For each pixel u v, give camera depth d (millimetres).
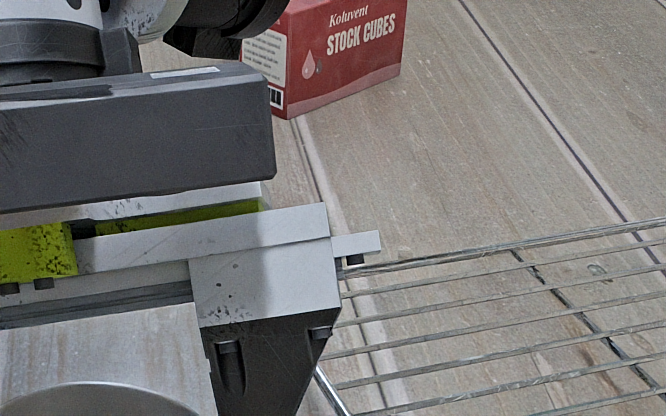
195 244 330
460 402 535
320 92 796
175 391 531
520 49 915
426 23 954
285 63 761
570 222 685
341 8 775
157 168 280
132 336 565
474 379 551
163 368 545
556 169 743
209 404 524
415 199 700
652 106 832
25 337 559
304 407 526
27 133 271
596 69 886
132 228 340
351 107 808
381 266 578
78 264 331
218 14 397
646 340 586
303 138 763
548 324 593
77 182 277
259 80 278
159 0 368
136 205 331
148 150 278
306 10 749
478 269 636
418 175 727
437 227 673
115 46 339
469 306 604
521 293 565
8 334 561
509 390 545
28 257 322
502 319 595
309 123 783
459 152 757
